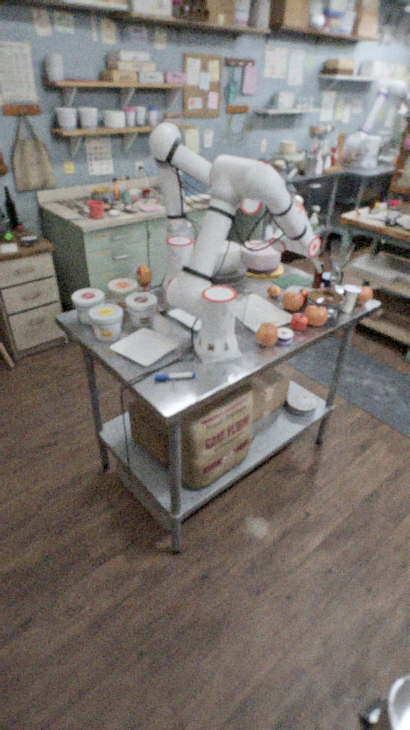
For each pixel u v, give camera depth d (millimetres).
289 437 2018
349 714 1370
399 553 1843
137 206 3104
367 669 1476
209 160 3912
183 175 3516
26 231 2892
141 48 3056
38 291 2777
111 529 1888
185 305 1414
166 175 1712
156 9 2723
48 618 1575
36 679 1417
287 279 2032
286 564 1783
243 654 1501
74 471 2151
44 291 2805
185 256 1759
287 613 1620
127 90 3017
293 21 3511
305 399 2180
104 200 3040
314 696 1406
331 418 2557
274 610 1628
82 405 2573
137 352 1455
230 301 1326
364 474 2204
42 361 2940
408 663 1496
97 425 1978
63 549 1802
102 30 2835
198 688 1413
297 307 1733
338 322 1700
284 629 1573
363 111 5083
